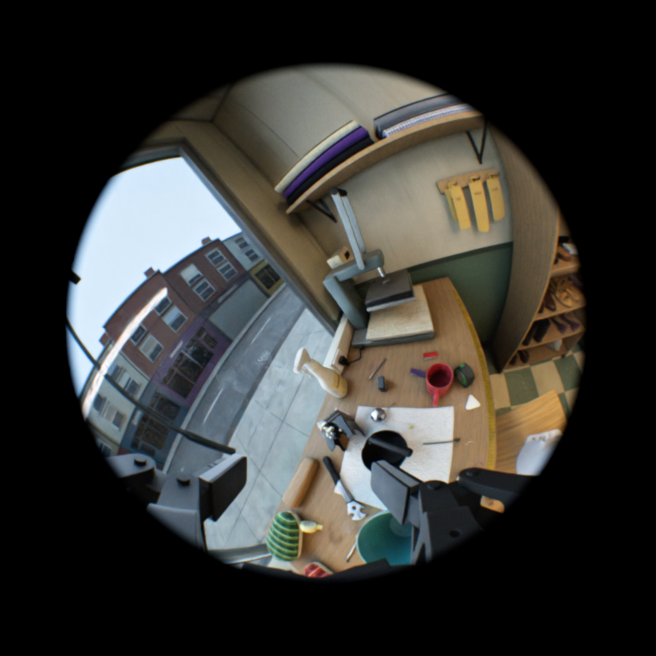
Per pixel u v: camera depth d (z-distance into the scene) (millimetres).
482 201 228
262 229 502
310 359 452
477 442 144
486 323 654
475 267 482
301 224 696
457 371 288
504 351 504
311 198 490
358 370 589
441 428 242
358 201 530
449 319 454
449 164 208
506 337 480
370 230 631
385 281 503
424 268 658
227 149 278
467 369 257
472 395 237
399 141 182
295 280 647
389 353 553
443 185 293
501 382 510
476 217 298
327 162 318
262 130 251
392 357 530
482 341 771
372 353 610
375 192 466
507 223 213
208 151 203
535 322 238
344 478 274
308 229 739
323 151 283
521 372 392
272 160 416
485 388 217
